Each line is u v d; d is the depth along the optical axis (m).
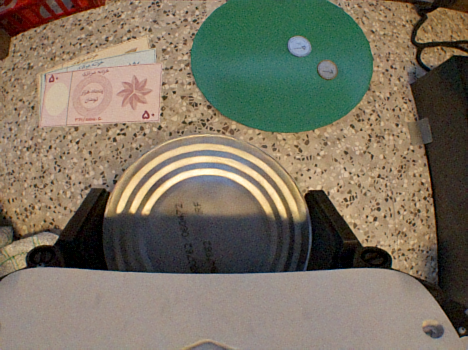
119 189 0.114
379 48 0.378
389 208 0.357
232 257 0.115
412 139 0.365
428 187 0.362
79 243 0.091
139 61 0.362
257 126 0.346
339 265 0.098
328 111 0.357
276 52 0.368
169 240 0.113
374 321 0.051
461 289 0.295
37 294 0.051
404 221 0.356
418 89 0.356
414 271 0.351
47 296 0.051
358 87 0.359
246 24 0.370
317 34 0.373
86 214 0.103
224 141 0.123
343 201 0.356
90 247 0.099
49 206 0.342
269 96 0.362
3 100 0.352
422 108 0.356
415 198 0.360
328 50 0.371
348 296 0.057
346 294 0.058
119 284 0.058
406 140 0.367
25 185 0.343
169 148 0.119
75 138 0.351
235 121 0.360
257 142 0.359
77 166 0.348
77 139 0.351
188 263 0.112
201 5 0.374
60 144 0.350
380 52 0.378
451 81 0.286
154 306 0.053
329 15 0.371
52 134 0.351
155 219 0.113
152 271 0.110
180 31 0.369
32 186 0.343
